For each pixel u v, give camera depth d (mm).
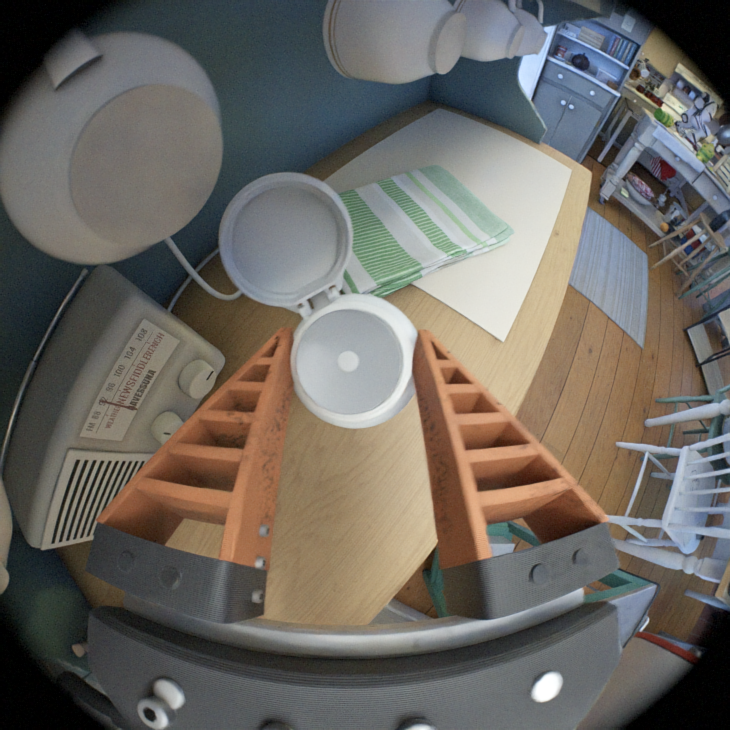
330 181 342
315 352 78
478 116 425
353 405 78
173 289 294
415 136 383
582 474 978
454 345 266
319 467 235
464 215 303
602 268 1310
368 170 349
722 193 570
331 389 79
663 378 1086
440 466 66
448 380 84
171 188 53
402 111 422
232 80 167
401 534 215
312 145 329
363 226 296
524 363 258
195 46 109
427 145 372
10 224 79
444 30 71
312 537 215
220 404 67
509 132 407
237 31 122
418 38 77
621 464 970
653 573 734
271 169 305
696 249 1011
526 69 968
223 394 68
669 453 661
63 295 161
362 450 239
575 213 330
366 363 79
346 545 213
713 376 994
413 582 888
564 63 792
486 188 336
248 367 76
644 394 1068
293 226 80
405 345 87
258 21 124
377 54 89
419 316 276
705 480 505
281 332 90
